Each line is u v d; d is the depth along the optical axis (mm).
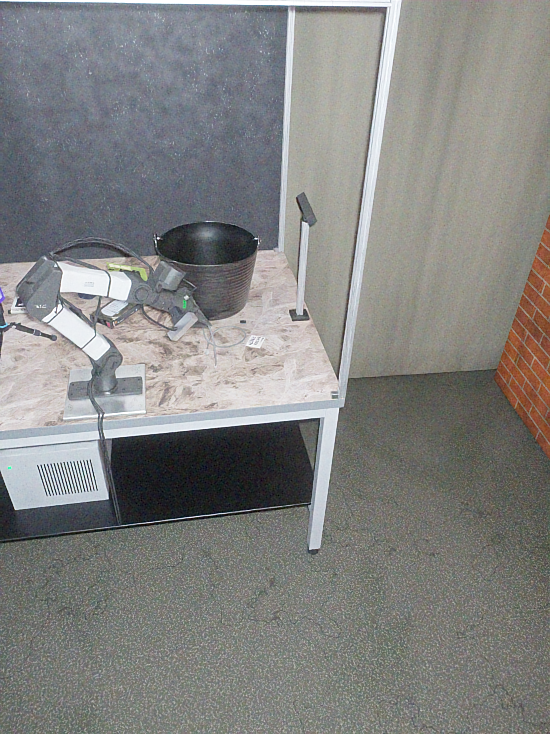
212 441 2219
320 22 1942
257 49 1924
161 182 2140
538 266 2512
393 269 2569
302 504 2000
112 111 1962
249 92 2003
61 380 1681
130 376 1687
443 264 2589
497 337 2893
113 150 2040
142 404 1593
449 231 2491
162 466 2112
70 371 1697
